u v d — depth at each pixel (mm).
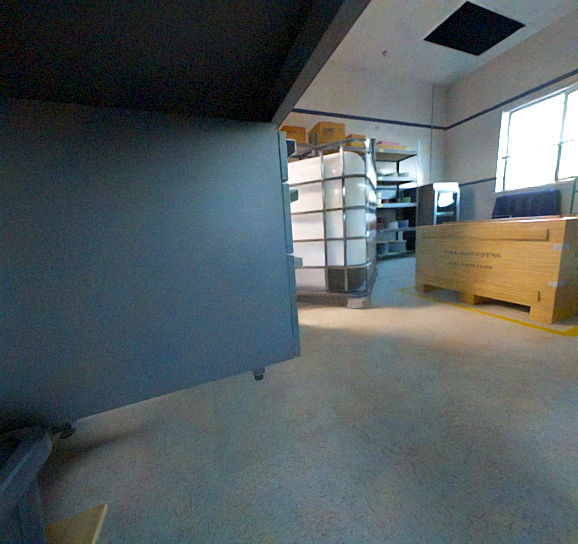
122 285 373
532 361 954
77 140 329
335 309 1723
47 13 241
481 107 3787
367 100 3664
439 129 4282
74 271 348
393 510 493
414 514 483
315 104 3369
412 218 4035
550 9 2769
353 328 1382
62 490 582
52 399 361
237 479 578
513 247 1357
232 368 461
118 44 285
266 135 421
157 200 374
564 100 3073
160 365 411
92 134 334
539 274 1267
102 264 360
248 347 467
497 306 1558
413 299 1819
